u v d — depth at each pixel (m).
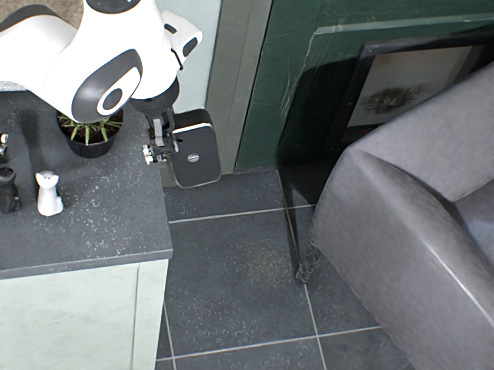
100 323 1.991
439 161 2.140
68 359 2.153
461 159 2.167
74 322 1.958
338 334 2.614
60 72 1.120
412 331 2.173
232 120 2.567
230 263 2.686
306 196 2.822
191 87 2.391
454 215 2.290
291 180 2.844
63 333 2.002
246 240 2.728
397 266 2.087
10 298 1.789
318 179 2.856
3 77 1.169
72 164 1.741
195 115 1.417
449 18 2.350
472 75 2.199
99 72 1.116
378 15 2.291
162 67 1.216
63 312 1.899
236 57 2.286
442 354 2.102
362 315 2.650
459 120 2.150
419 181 2.140
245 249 2.713
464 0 2.291
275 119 2.605
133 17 1.113
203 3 2.109
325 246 2.355
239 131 2.625
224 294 2.637
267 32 2.248
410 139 2.101
